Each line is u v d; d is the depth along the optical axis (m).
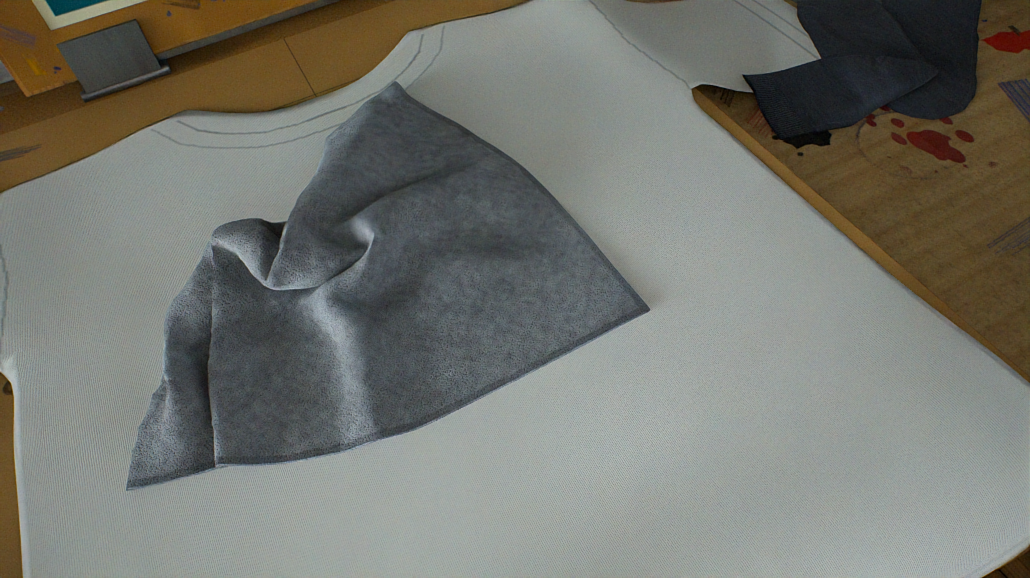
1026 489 0.349
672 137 0.523
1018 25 0.595
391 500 0.374
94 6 0.576
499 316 0.437
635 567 0.338
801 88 0.568
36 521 0.387
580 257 0.460
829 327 0.413
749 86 0.570
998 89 0.552
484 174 0.495
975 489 0.347
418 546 0.358
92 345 0.453
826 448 0.365
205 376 0.425
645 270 0.451
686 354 0.411
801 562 0.331
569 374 0.410
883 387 0.383
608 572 0.338
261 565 0.360
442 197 0.479
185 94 0.612
